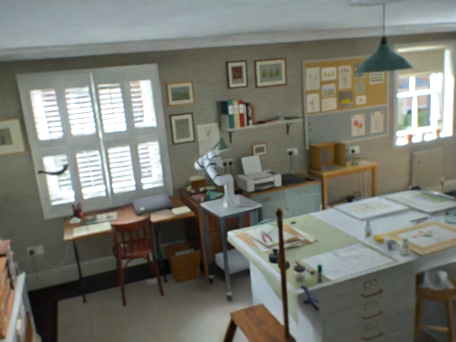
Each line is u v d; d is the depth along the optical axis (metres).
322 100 5.264
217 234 4.299
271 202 4.749
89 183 4.408
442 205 3.128
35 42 3.339
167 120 4.627
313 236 2.829
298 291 2.165
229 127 4.687
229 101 4.618
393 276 2.404
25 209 4.279
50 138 4.197
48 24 2.412
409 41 5.585
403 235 2.693
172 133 4.650
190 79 4.631
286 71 5.002
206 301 3.907
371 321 2.412
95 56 4.241
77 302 4.091
